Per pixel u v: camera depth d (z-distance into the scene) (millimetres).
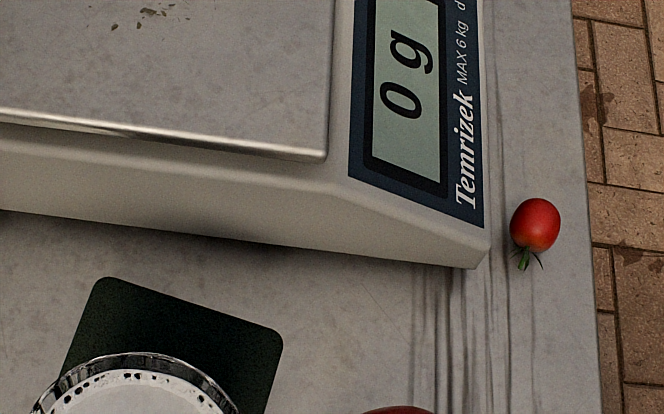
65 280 556
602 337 1639
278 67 521
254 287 575
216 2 531
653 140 1829
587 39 1901
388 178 542
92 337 512
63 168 511
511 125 655
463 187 571
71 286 556
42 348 538
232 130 500
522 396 577
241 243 585
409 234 555
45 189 530
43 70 495
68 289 555
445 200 559
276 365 525
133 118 493
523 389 579
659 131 1844
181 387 411
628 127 1831
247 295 573
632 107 1851
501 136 650
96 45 507
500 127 653
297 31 532
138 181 519
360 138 541
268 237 564
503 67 674
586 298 611
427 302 591
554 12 703
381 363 570
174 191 526
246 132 501
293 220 547
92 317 517
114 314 520
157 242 576
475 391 573
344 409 555
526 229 597
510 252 602
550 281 612
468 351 583
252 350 525
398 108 564
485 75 618
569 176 647
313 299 579
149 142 512
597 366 594
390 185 541
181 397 412
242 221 550
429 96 581
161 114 497
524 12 697
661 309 1682
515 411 572
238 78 514
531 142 652
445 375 574
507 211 627
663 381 1627
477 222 567
